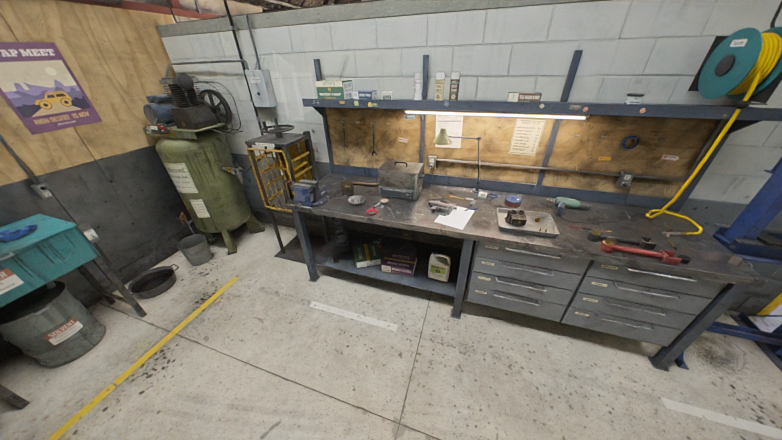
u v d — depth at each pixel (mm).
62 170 2055
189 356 1915
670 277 1397
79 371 1831
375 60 2026
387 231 2896
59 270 1699
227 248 2933
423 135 2164
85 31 2062
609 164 1848
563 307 1776
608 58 1587
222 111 2778
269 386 1723
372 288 2456
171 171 2471
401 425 1520
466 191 2226
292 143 2195
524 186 2116
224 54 2422
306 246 2321
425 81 1948
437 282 2232
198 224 2804
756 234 1446
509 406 1588
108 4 2163
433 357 1868
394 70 2019
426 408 1592
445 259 2188
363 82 2143
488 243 1707
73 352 1884
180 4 2788
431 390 1679
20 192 1870
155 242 2776
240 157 3043
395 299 2335
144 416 1584
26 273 1565
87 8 2052
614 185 1906
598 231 1545
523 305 1881
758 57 1147
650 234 1625
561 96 1745
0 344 1875
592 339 1951
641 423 1491
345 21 1955
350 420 1548
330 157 2579
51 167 1997
